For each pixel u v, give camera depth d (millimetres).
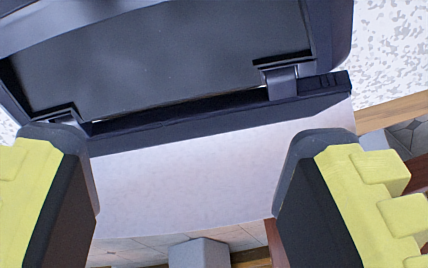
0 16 66
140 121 126
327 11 86
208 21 95
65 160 52
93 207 64
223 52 103
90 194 62
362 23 115
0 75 93
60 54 99
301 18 95
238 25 97
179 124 127
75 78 106
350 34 102
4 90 98
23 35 72
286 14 94
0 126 145
